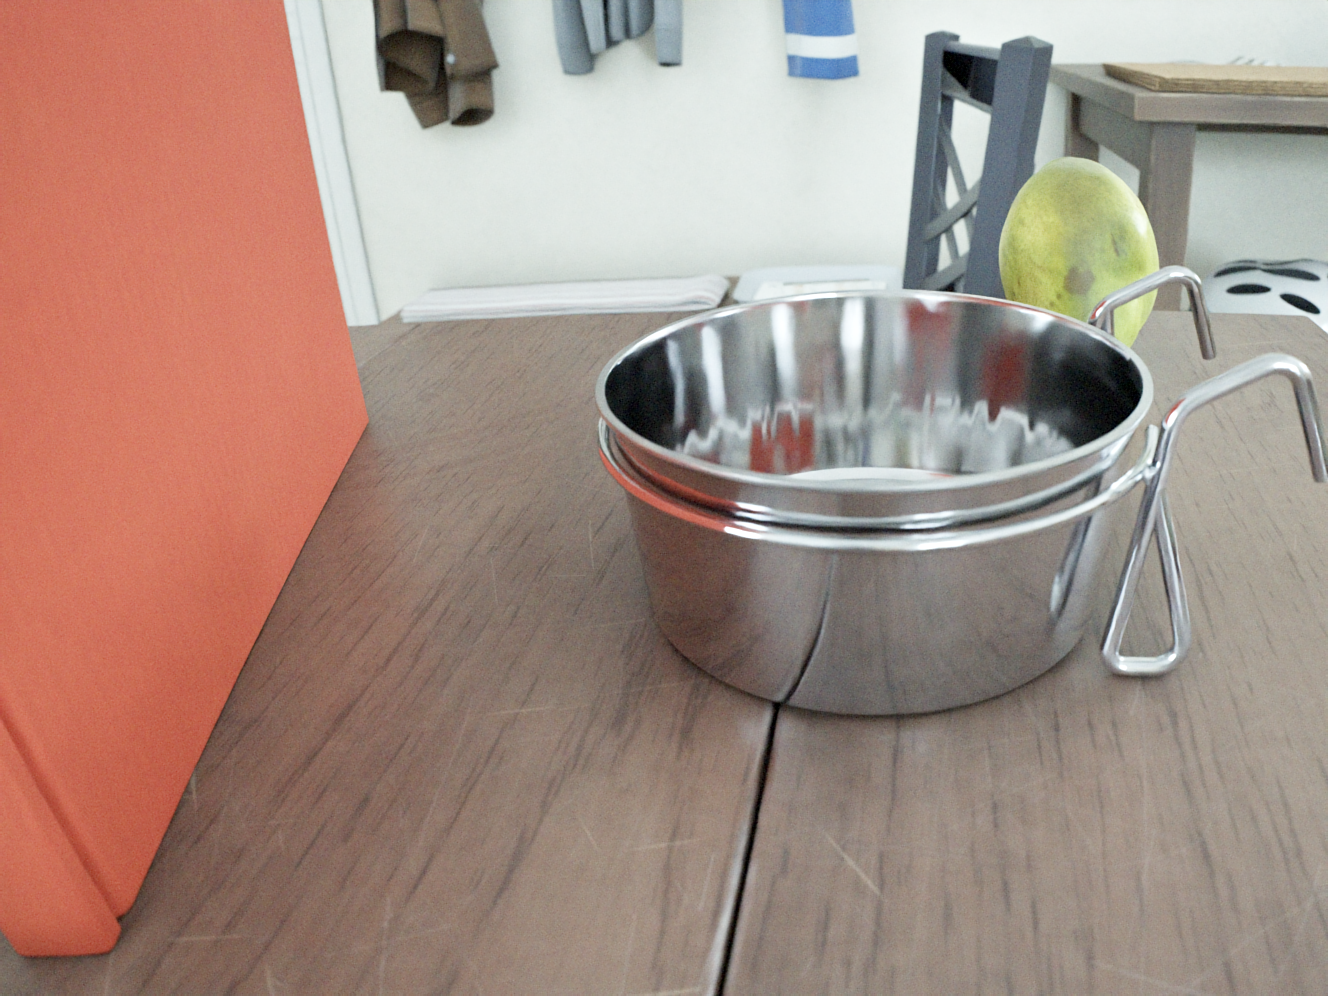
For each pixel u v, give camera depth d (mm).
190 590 198
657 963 142
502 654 219
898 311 258
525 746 190
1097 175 320
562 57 1456
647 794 175
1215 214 1433
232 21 244
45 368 150
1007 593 172
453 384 388
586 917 151
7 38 141
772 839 163
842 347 265
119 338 177
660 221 1639
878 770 175
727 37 1470
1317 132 1277
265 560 243
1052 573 175
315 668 219
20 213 144
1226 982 126
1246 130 1302
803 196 1570
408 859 165
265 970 143
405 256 1765
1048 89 1404
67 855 139
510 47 1542
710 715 194
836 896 150
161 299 196
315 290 307
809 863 157
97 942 144
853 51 1343
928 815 164
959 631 175
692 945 144
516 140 1619
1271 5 1266
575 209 1659
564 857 163
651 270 1684
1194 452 278
